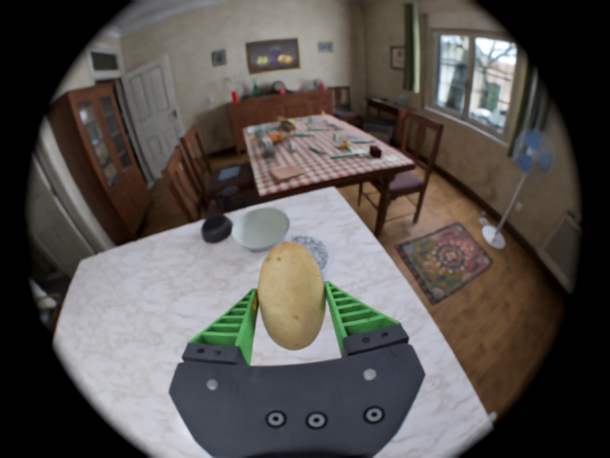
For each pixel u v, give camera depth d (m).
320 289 0.155
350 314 0.120
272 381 0.069
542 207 1.008
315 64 2.835
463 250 1.445
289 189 0.917
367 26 2.388
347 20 2.328
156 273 0.566
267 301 0.149
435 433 0.189
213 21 1.824
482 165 1.700
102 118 1.135
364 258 0.576
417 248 1.536
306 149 1.245
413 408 0.252
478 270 1.263
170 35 1.704
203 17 1.712
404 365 0.067
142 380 0.293
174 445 0.183
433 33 1.446
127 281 0.534
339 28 2.427
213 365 0.076
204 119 2.887
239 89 2.773
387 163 1.056
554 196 0.844
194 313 0.465
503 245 1.377
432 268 1.370
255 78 2.734
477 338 0.870
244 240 0.657
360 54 2.851
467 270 1.289
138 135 2.396
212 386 0.063
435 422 0.210
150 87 2.023
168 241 0.681
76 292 0.461
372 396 0.056
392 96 2.795
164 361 0.349
